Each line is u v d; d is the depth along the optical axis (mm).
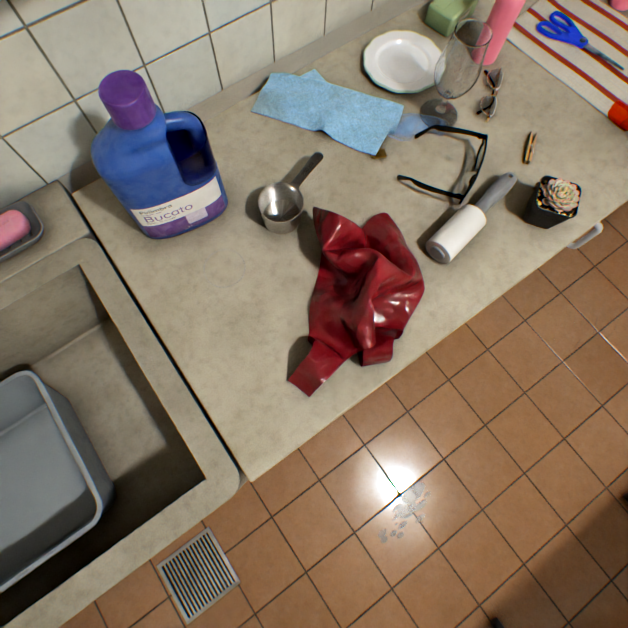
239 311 716
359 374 684
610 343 1625
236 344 699
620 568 1388
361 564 1387
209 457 643
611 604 1356
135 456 859
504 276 740
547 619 1342
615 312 1665
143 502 832
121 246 753
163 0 648
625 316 1660
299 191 732
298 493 1453
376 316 712
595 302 1677
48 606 582
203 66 788
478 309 721
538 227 770
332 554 1395
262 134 831
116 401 893
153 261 744
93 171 836
